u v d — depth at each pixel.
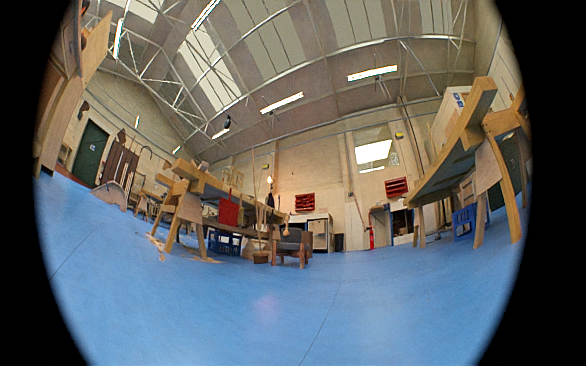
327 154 5.339
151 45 3.722
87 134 2.303
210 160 9.219
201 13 1.987
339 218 4.111
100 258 0.168
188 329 0.198
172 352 0.109
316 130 5.939
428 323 0.125
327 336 0.255
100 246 0.223
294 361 0.176
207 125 7.126
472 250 0.232
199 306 0.327
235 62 4.706
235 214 1.416
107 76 2.993
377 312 0.304
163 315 0.194
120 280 0.182
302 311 0.420
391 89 3.979
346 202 4.155
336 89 4.700
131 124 4.972
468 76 1.696
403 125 3.762
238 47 4.302
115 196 1.791
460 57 1.607
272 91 5.313
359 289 0.569
